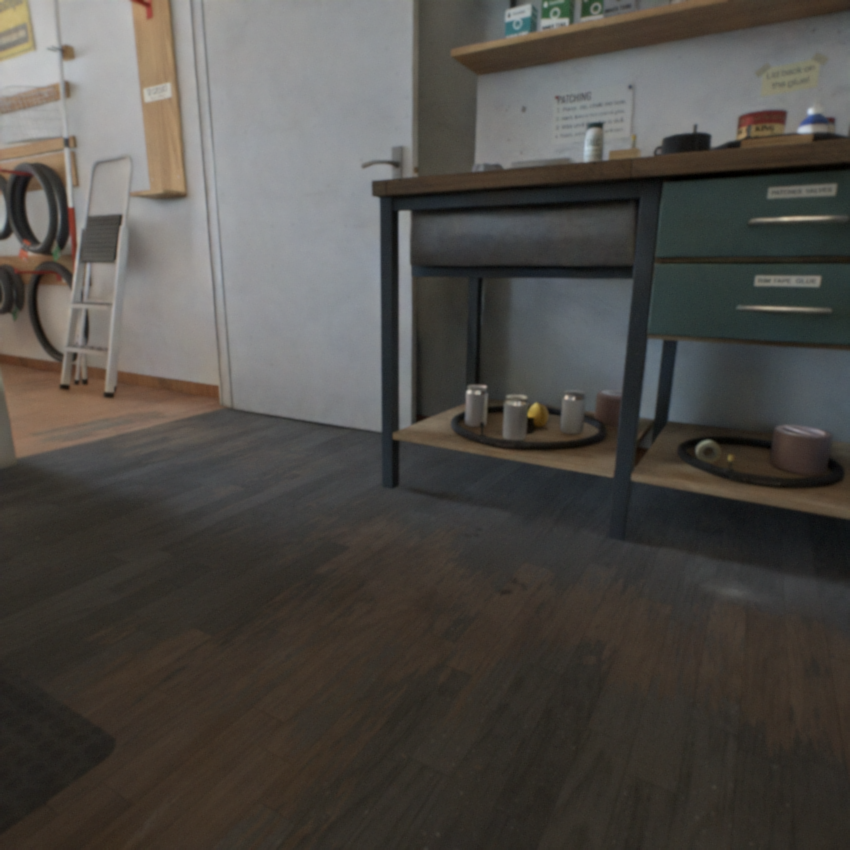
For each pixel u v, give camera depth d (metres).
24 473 1.871
